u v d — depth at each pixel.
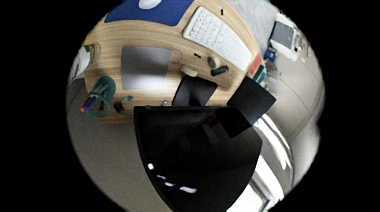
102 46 0.056
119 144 0.198
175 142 0.139
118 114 0.228
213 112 0.292
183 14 0.110
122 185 0.075
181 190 0.070
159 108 0.182
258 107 0.451
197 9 0.101
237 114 0.406
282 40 0.746
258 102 0.450
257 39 1.091
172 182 0.077
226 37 0.207
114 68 0.128
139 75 0.184
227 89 0.519
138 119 0.131
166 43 0.169
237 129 0.288
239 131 0.284
